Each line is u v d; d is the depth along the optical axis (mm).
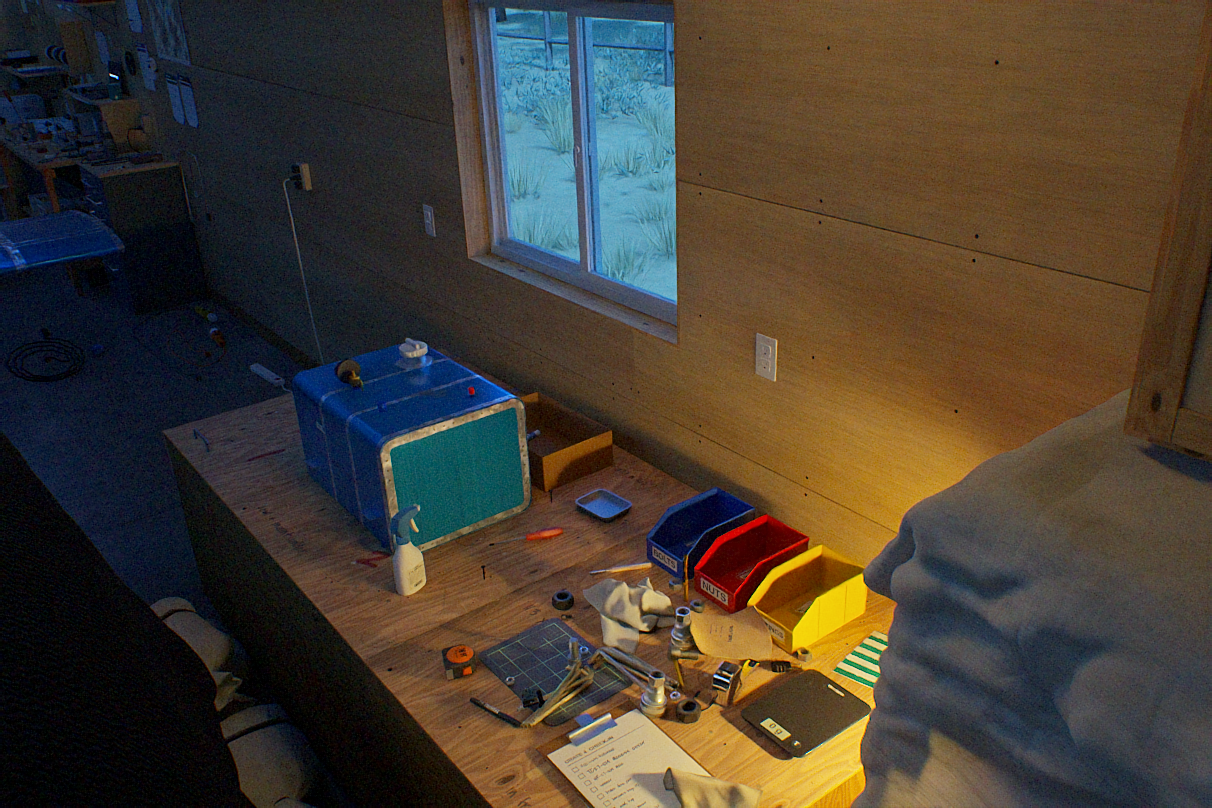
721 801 1876
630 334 3100
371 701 2360
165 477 4591
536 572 2595
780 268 2514
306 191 4878
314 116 4539
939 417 2257
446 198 3781
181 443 3341
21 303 6912
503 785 1959
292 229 5182
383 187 4184
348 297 4841
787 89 2331
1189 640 1208
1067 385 1986
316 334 5350
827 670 2215
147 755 1040
